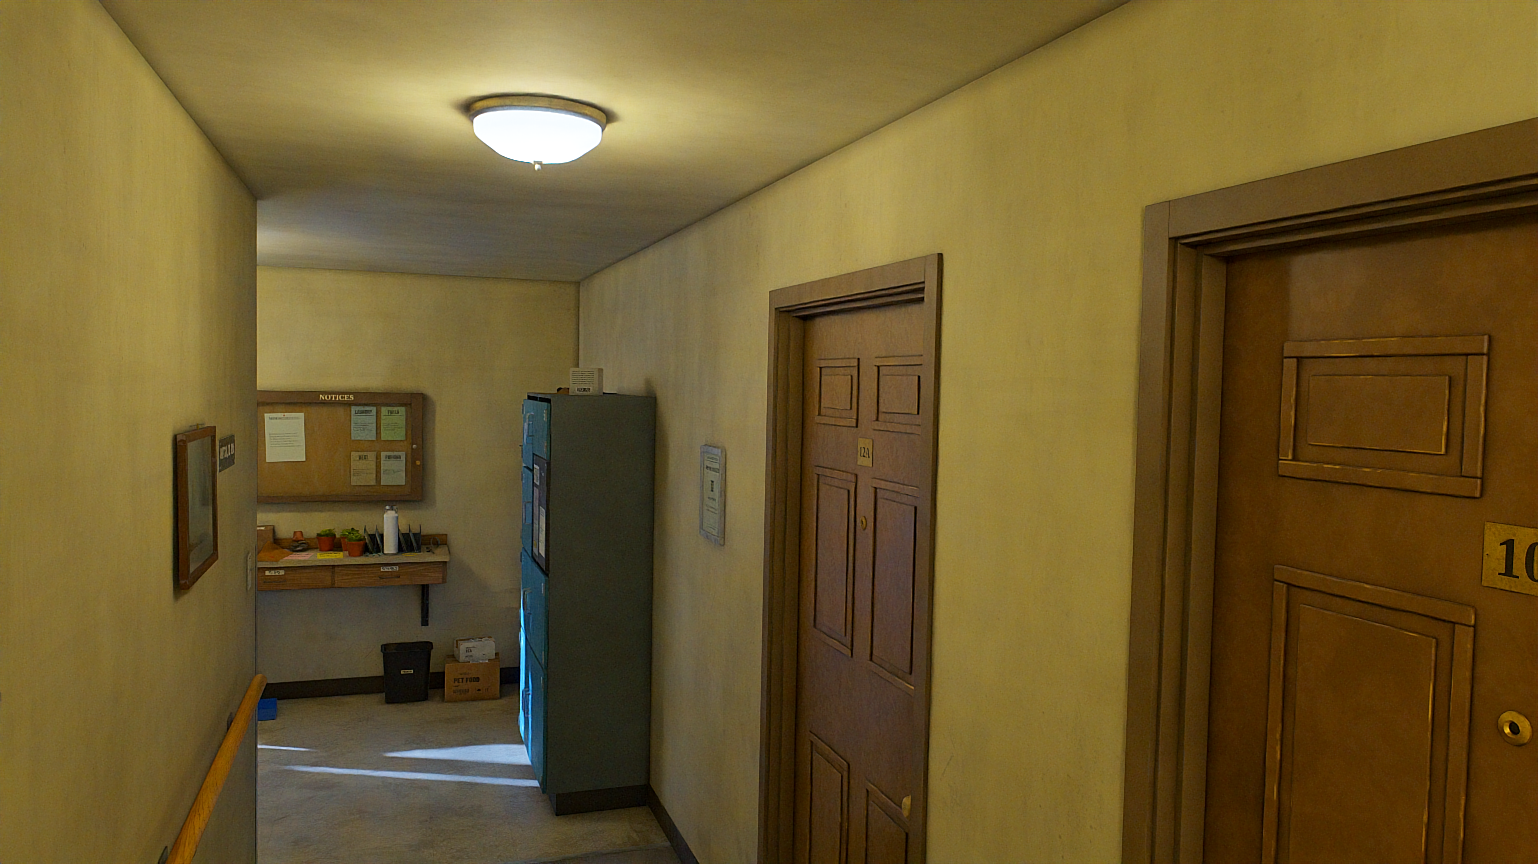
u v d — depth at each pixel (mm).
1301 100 1327
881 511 2634
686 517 4120
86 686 1686
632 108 2347
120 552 1891
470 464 6397
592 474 4538
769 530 3169
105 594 1794
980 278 2055
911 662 2486
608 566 4581
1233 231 1434
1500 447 1165
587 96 2256
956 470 2139
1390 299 1295
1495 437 1170
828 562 2955
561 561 4513
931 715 2233
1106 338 1689
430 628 6367
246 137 2720
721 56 1959
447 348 6320
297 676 6136
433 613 6369
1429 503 1244
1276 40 1365
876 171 2503
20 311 1382
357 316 6147
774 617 3176
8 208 1337
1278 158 1361
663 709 4457
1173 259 1542
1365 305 1328
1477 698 1188
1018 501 1925
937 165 2220
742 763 3443
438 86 2203
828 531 2956
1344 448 1356
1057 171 1817
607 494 4564
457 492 6380
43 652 1479
